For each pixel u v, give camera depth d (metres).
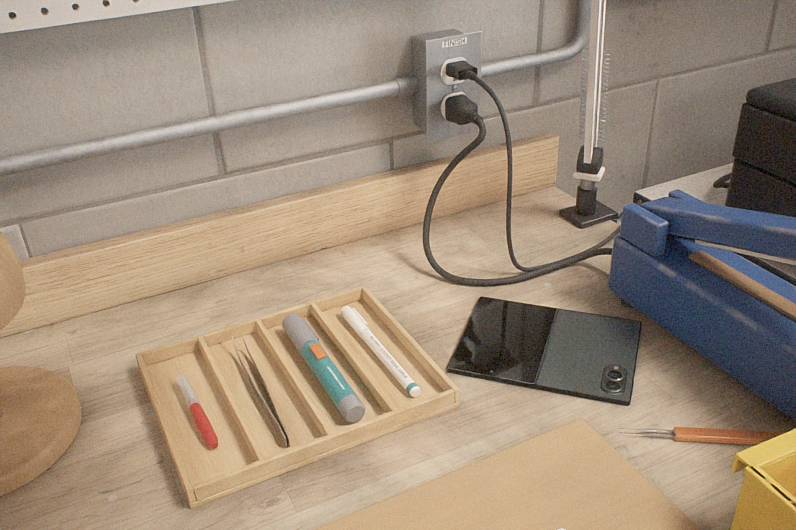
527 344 0.737
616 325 0.758
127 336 0.778
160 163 0.804
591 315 0.773
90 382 0.719
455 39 0.839
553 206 0.987
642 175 1.143
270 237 0.873
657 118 1.103
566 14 0.952
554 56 0.946
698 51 1.082
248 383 0.702
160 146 0.796
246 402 0.680
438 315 0.791
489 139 0.984
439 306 0.805
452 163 0.844
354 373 0.709
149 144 0.769
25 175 0.748
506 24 0.919
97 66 0.734
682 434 0.627
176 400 0.685
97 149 0.747
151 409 0.684
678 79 1.088
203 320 0.798
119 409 0.685
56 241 0.790
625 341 0.736
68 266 0.781
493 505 0.563
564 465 0.593
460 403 0.677
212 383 0.704
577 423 0.632
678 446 0.624
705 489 0.586
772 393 0.644
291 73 0.824
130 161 0.789
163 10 0.711
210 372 0.717
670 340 0.743
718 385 0.685
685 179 1.063
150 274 0.826
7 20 0.658
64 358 0.751
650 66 1.053
